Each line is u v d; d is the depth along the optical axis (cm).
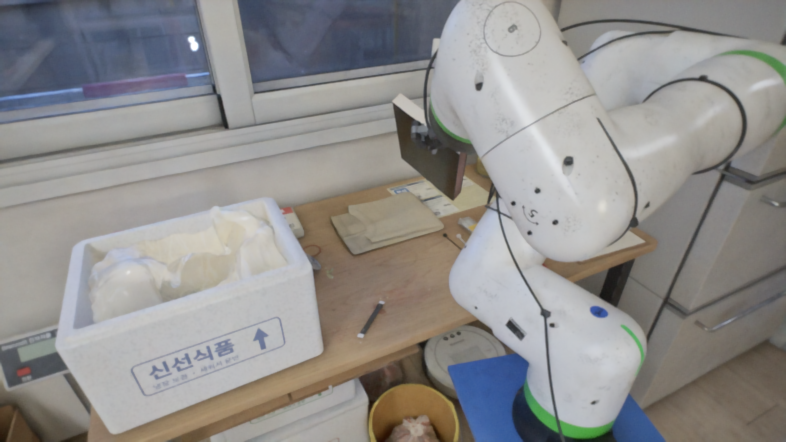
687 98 42.7
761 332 161.4
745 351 165.3
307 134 120.9
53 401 129.8
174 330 65.3
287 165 124.2
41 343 109.1
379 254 109.2
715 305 126.0
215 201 120.3
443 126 45.4
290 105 117.7
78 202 105.6
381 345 85.0
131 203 111.0
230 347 71.8
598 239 32.1
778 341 173.3
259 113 115.2
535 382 64.0
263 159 120.2
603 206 31.3
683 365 141.0
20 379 107.4
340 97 122.6
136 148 105.1
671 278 121.6
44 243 106.9
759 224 110.0
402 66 137.9
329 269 104.7
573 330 57.2
